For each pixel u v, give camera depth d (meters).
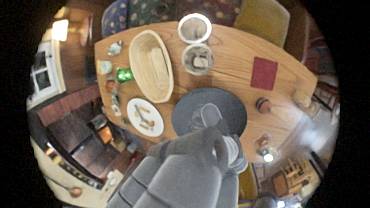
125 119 0.555
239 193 0.540
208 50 0.181
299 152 0.966
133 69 0.269
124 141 2.116
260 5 0.161
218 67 0.277
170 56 0.299
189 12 0.360
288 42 0.230
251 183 0.547
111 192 1.287
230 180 0.050
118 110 0.533
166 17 0.408
